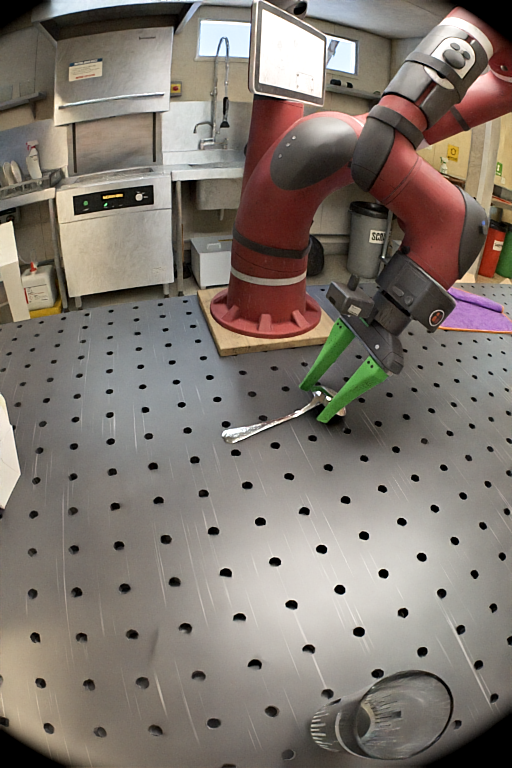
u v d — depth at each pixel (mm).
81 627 290
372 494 437
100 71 1579
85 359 630
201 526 400
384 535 391
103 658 267
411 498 430
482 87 419
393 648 283
